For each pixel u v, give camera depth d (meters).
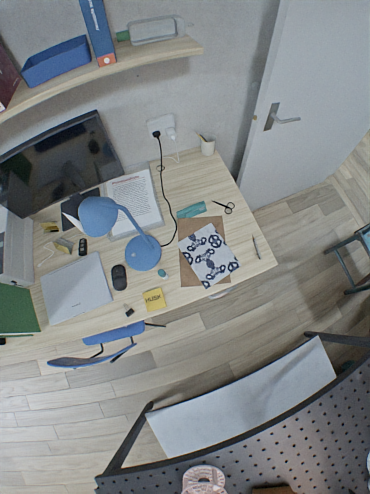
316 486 0.350
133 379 1.157
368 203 1.831
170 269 0.773
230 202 0.896
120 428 0.981
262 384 1.000
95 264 0.746
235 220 0.867
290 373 1.025
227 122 0.959
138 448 0.922
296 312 1.397
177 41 0.400
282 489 0.348
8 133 0.499
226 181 0.945
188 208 0.823
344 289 1.469
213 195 0.912
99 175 0.741
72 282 0.709
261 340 1.313
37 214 0.839
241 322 1.364
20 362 1.079
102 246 0.795
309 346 1.094
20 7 0.233
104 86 0.562
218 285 0.756
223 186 0.933
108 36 0.290
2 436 0.747
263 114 0.744
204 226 0.849
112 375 1.153
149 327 1.322
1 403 0.881
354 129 1.157
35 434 0.832
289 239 1.634
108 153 0.671
